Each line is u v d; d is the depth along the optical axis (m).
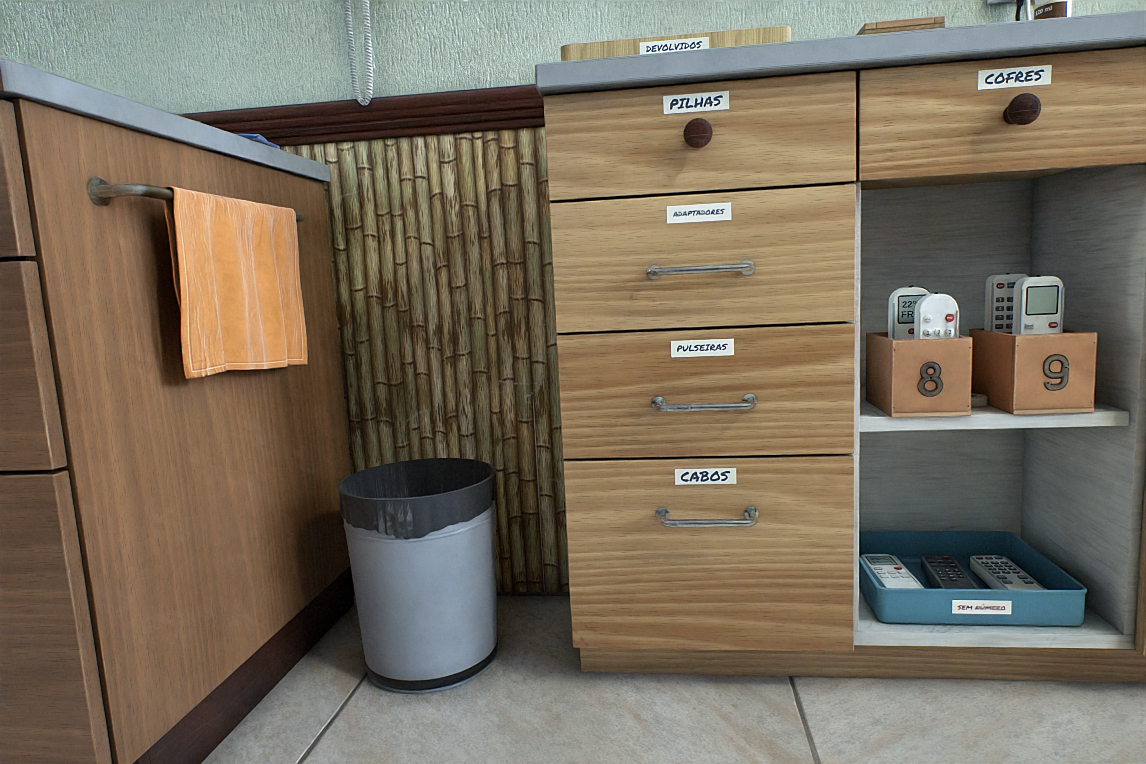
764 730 0.871
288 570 1.048
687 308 0.867
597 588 0.931
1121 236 0.861
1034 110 0.762
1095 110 0.784
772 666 0.986
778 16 1.103
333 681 1.029
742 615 0.913
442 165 1.192
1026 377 0.859
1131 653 0.926
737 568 0.905
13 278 0.637
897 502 1.152
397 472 1.131
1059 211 0.994
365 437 1.277
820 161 0.825
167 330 0.811
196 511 0.850
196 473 0.853
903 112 0.807
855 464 0.890
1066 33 0.759
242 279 0.861
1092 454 0.934
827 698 0.929
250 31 1.203
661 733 0.874
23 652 0.692
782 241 0.843
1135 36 0.752
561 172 0.862
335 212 1.225
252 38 1.204
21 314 0.641
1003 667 0.948
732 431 0.881
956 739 0.837
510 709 0.939
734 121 0.830
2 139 0.620
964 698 0.915
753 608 0.910
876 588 0.935
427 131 1.178
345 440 1.245
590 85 0.827
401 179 1.204
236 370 0.938
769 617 0.909
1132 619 0.877
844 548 0.886
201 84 1.226
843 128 0.817
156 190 0.735
